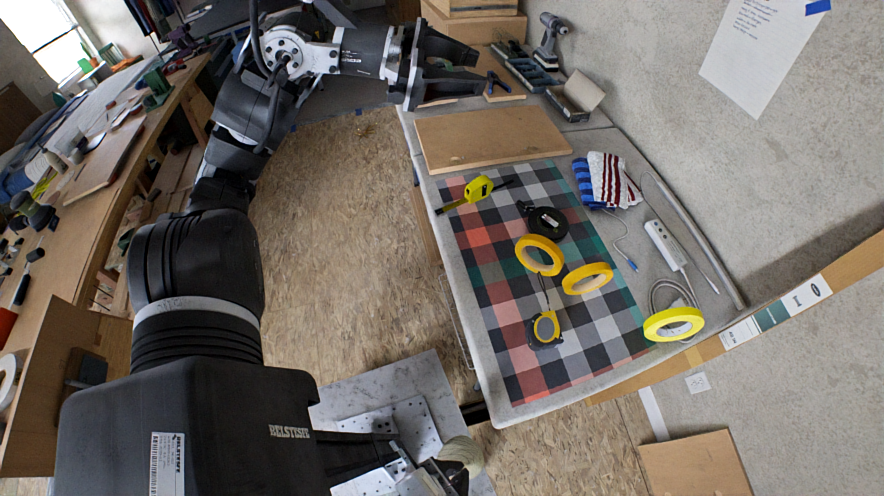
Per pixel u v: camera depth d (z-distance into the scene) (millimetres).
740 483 600
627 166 886
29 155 1542
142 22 2754
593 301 651
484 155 884
